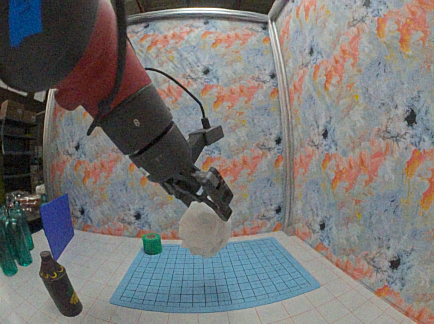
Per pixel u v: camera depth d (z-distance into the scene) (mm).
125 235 541
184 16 560
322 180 417
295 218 554
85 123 525
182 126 565
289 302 237
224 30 581
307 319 180
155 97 175
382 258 182
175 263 405
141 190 550
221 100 579
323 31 322
